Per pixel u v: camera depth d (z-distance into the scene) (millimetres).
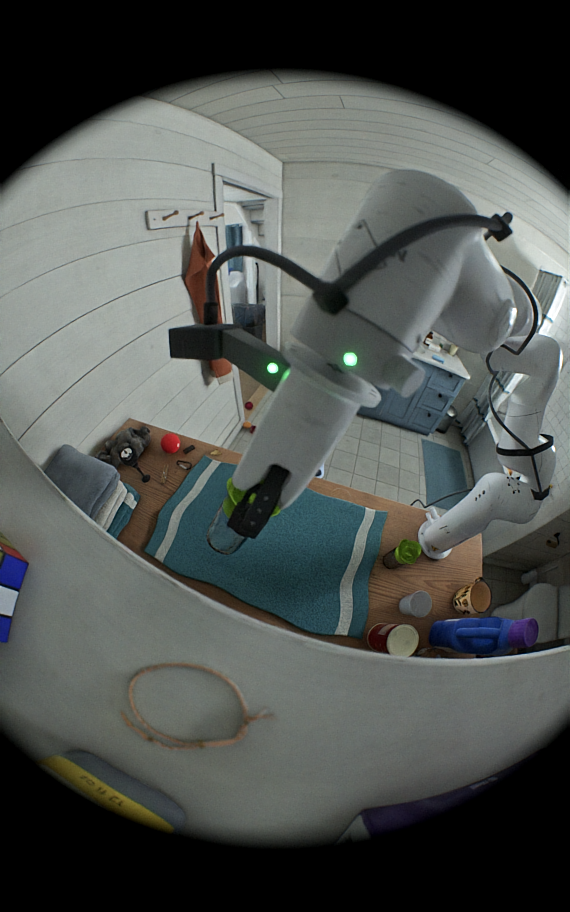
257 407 2243
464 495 1615
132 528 552
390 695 60
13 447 150
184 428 1273
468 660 67
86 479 446
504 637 196
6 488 117
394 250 59
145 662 68
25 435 408
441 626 355
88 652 63
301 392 112
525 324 131
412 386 102
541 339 181
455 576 467
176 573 488
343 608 444
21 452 146
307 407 114
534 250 494
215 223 730
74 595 81
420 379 101
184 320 942
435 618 405
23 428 397
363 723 52
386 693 61
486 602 354
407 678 64
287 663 75
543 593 630
